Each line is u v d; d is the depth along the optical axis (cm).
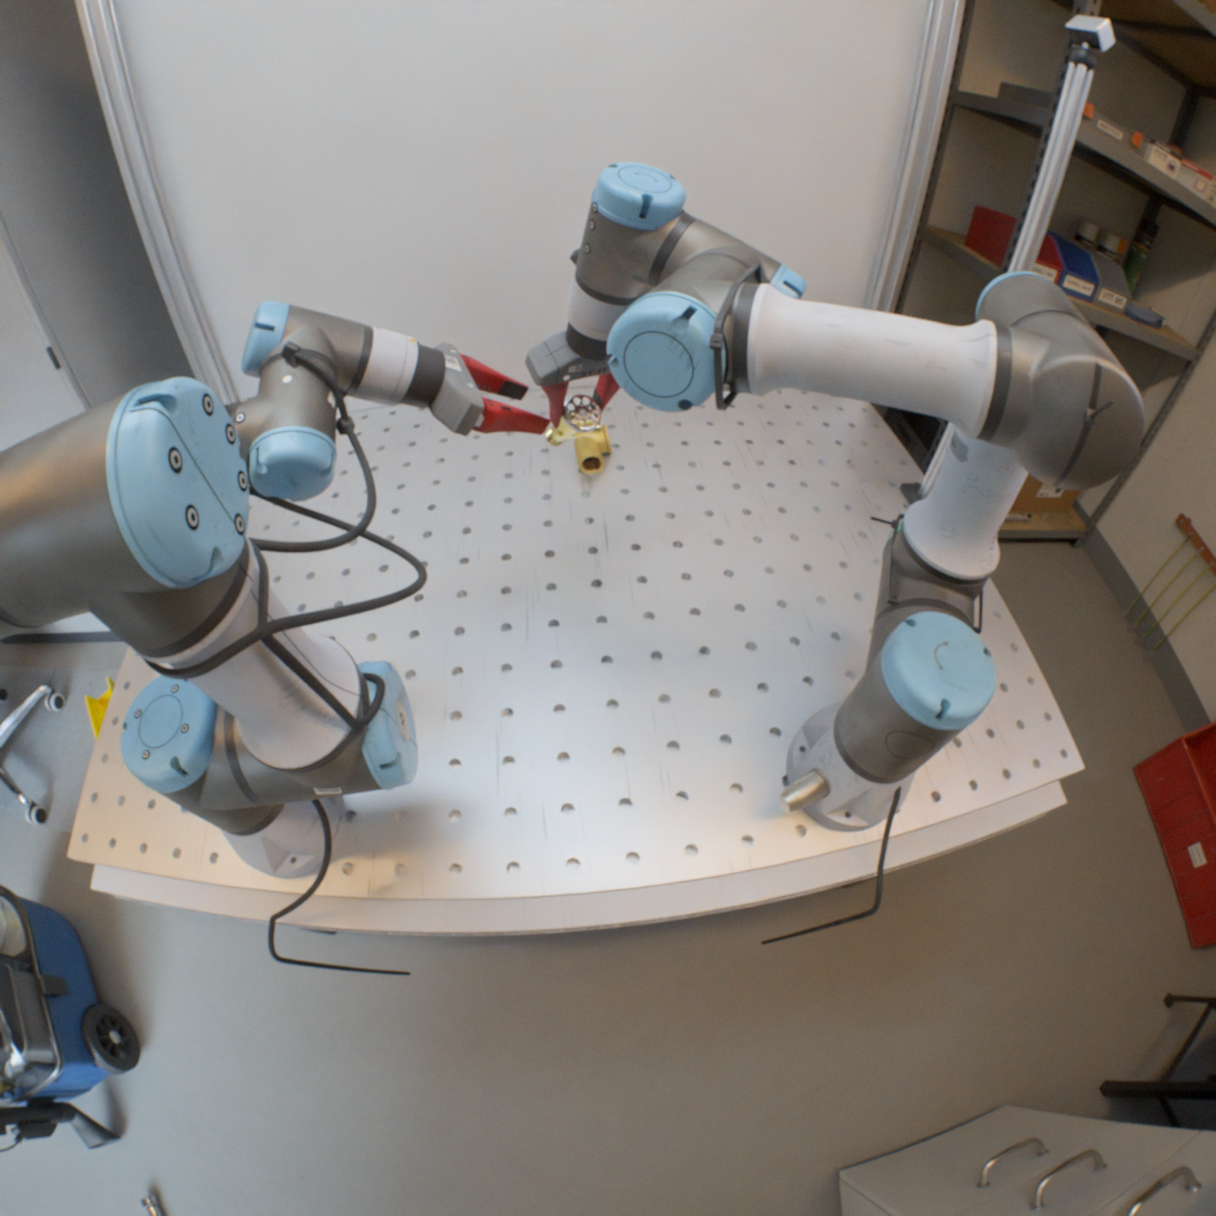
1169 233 97.4
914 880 103.0
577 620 60.9
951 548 37.0
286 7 35.4
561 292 77.3
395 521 70.5
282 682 24.4
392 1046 80.7
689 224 31.7
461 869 44.9
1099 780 113.1
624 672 56.9
